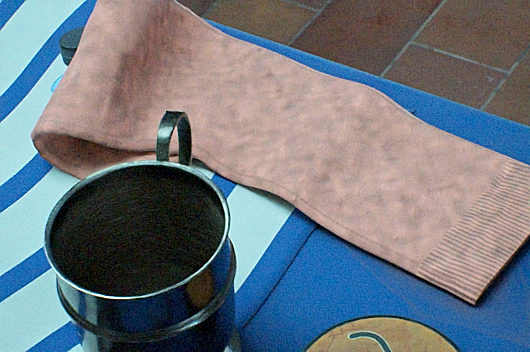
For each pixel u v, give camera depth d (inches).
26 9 30.15
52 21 29.71
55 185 25.82
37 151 26.60
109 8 26.04
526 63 79.31
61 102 25.38
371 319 21.29
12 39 29.40
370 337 21.03
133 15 26.10
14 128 27.19
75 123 25.18
